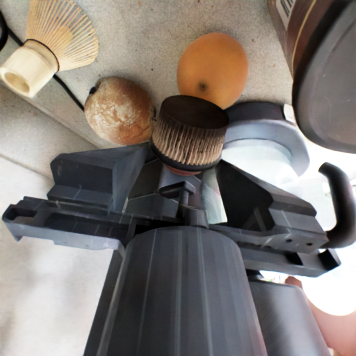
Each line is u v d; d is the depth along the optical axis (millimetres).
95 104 215
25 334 242
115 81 212
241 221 117
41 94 271
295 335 140
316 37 60
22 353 236
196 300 50
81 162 80
